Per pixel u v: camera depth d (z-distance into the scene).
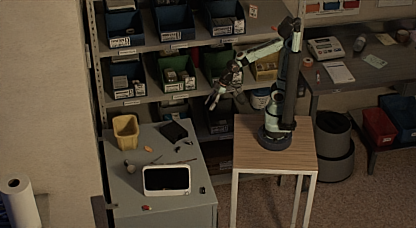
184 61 3.626
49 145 2.113
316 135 4.106
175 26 3.423
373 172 4.284
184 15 3.427
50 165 2.171
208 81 3.594
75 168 2.206
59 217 2.347
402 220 3.904
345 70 3.714
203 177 2.722
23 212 1.990
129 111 3.968
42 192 2.245
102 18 3.514
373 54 3.892
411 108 4.403
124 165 2.784
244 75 3.650
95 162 2.210
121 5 3.398
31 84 1.940
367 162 4.371
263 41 3.988
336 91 3.594
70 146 2.137
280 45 2.509
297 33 2.381
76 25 1.846
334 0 3.894
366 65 3.785
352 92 4.450
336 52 3.831
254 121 3.002
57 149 2.132
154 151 2.864
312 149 2.832
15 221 2.012
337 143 4.055
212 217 2.661
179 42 3.288
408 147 4.146
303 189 4.140
